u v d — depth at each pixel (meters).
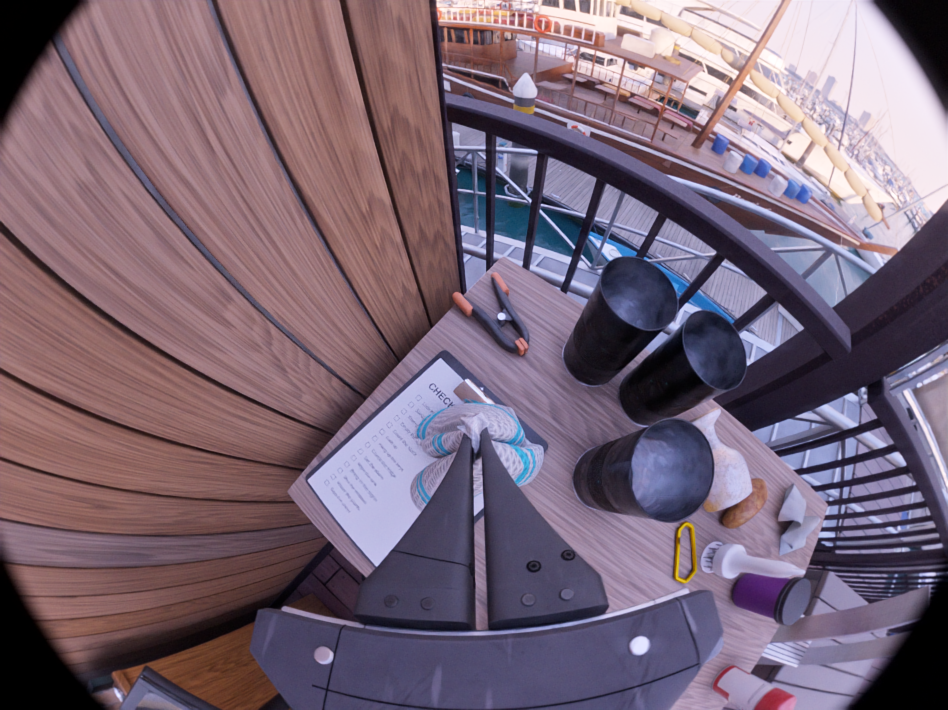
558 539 0.095
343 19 0.153
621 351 0.356
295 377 0.385
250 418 0.341
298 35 0.133
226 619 0.517
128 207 0.111
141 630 0.191
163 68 0.074
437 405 0.472
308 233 0.280
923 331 0.107
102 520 0.144
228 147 0.157
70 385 0.104
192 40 0.076
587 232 0.502
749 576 0.291
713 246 0.330
